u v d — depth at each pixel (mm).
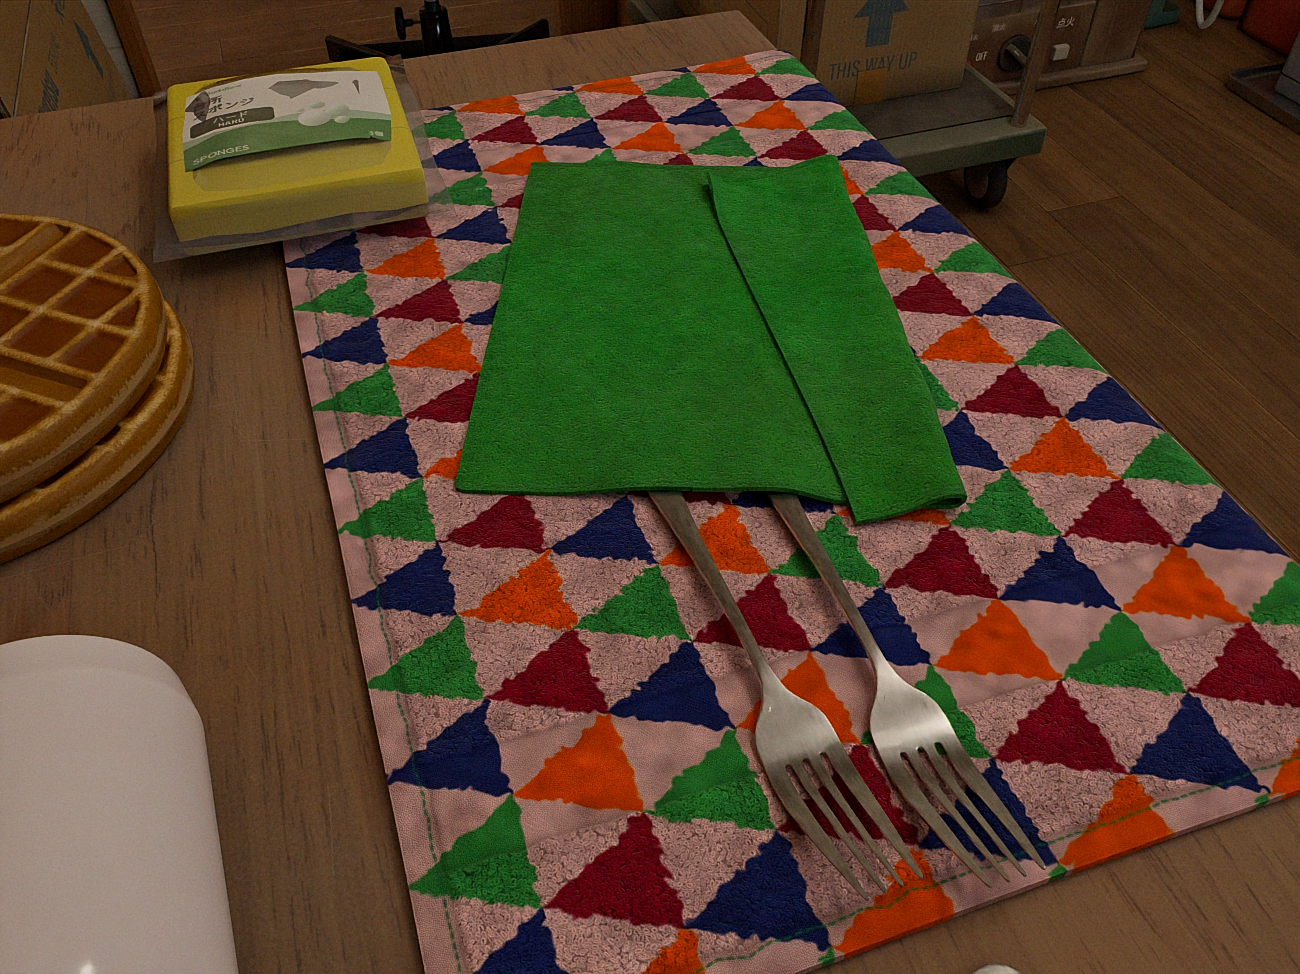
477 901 284
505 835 297
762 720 317
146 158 562
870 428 404
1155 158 2046
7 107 1245
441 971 272
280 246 505
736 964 273
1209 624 347
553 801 304
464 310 464
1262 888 291
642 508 383
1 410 370
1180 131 2118
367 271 484
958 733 319
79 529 382
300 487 396
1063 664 336
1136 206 1928
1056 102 2204
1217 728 320
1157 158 2046
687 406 416
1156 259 1812
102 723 252
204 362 446
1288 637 342
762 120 581
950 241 497
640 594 356
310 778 314
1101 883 292
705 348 442
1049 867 290
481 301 468
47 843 225
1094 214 1910
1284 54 2342
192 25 2471
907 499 377
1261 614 349
